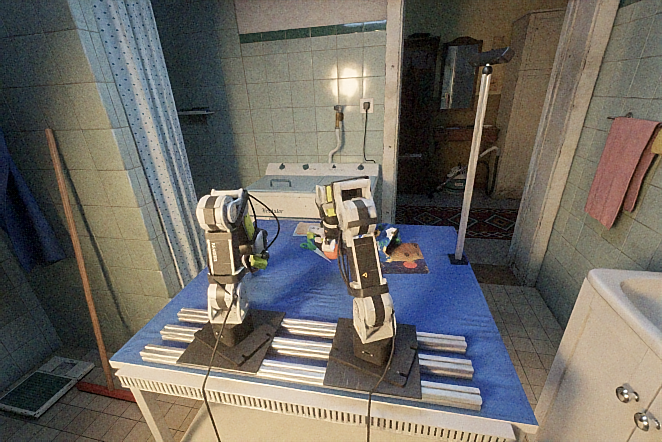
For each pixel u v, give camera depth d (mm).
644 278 759
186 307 936
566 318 1676
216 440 1026
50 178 1235
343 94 1807
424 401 616
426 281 1002
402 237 1303
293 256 1196
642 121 1120
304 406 633
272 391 662
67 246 1393
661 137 1021
